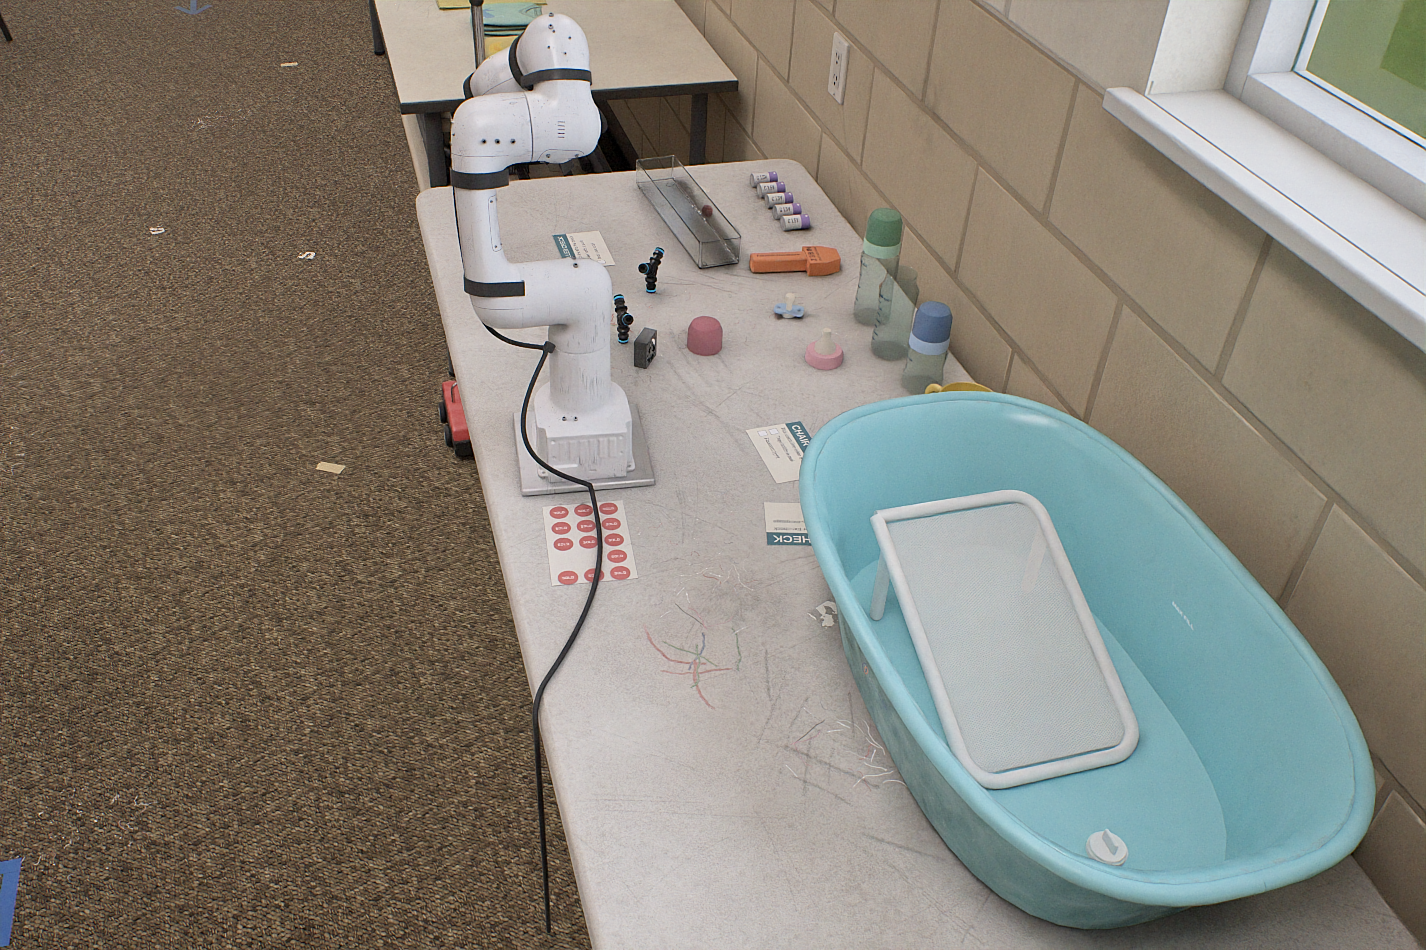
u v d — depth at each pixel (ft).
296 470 9.298
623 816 4.133
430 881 6.659
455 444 9.365
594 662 4.661
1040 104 5.518
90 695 7.545
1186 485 4.896
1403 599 3.915
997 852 3.728
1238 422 4.547
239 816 6.923
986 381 6.375
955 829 3.917
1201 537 4.431
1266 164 4.335
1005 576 4.665
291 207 12.533
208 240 11.938
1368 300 3.726
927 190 6.704
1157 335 4.948
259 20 16.605
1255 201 4.130
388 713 7.537
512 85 5.106
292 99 14.625
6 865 6.620
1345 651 4.190
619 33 9.882
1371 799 3.540
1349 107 4.509
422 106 8.690
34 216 12.157
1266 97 4.652
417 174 12.948
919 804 4.165
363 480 9.241
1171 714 4.529
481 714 7.562
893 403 4.969
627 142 13.411
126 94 14.529
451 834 6.892
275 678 7.713
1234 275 4.458
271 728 7.410
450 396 9.679
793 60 8.340
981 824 3.705
